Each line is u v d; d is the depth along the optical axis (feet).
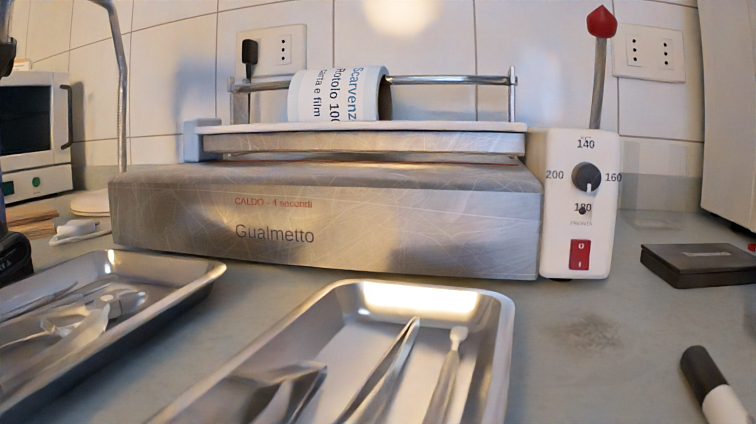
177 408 0.400
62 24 2.488
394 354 0.613
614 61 1.698
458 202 0.911
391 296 0.780
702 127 1.646
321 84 1.569
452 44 1.903
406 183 0.945
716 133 1.365
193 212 1.082
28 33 2.610
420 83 1.602
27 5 2.584
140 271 0.945
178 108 2.315
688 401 0.441
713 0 1.229
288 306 0.852
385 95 1.754
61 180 2.344
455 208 0.915
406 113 2.010
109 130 2.481
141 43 2.320
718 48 1.266
